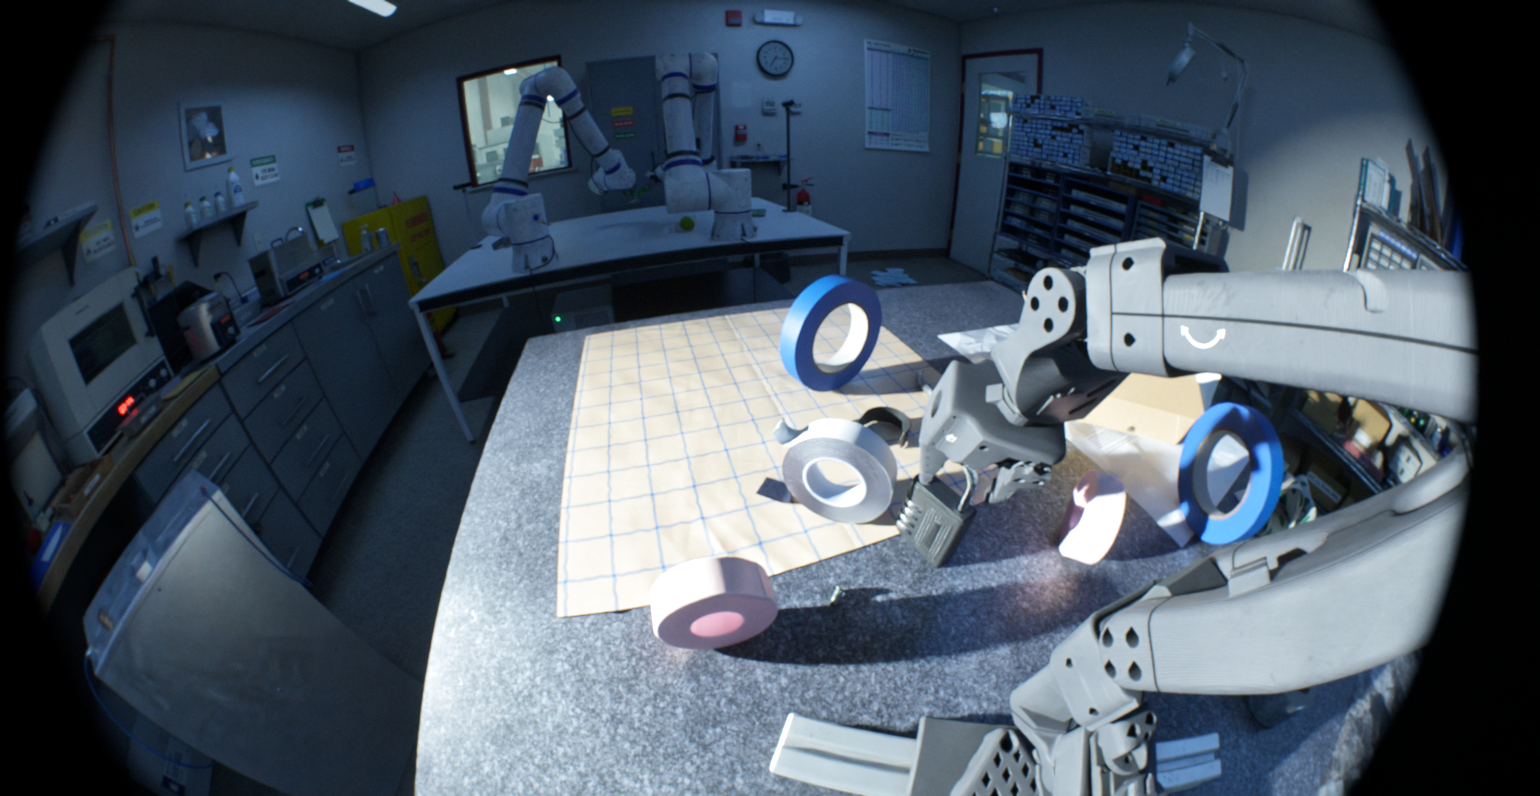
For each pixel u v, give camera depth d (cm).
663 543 29.2
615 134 245.6
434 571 112.8
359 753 44.8
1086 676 8.3
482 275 150.8
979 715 16.6
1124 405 33.8
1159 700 12.8
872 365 49.8
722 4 244.8
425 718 15.8
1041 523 27.6
